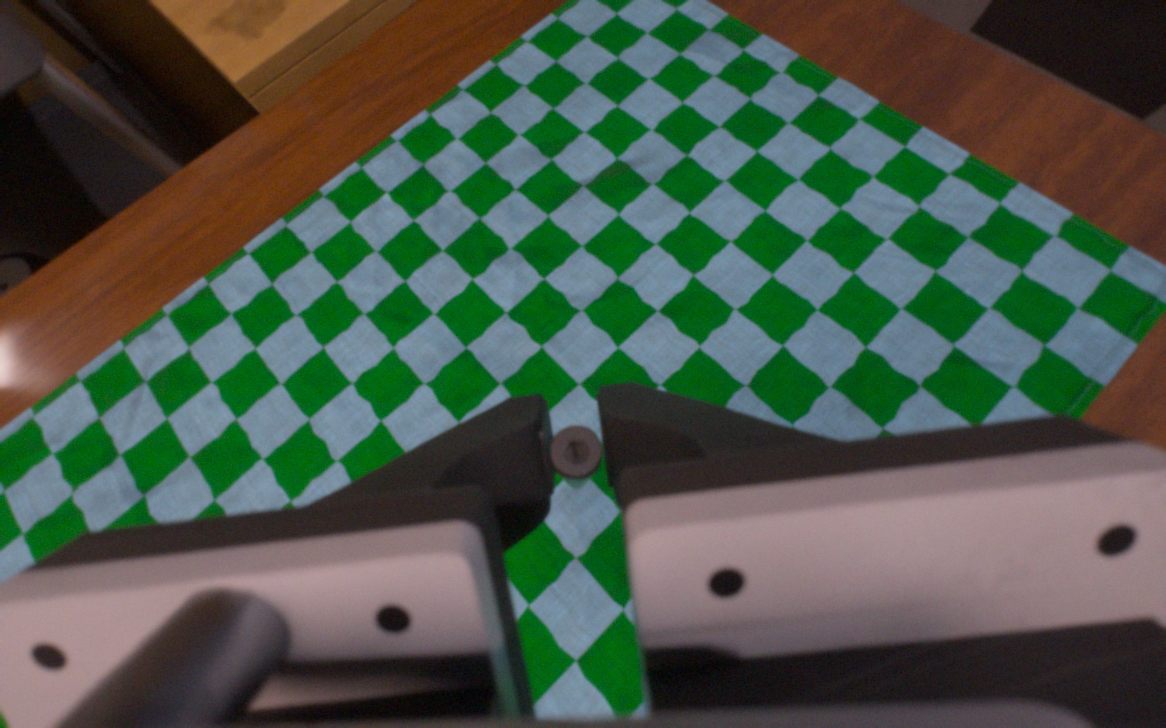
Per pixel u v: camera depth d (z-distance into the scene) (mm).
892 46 344
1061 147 305
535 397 107
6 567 277
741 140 328
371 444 281
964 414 256
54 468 294
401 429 282
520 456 87
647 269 302
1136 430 247
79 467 293
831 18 358
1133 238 281
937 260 286
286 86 420
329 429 286
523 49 376
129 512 281
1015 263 281
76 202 723
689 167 325
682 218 312
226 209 351
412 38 393
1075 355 261
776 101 336
